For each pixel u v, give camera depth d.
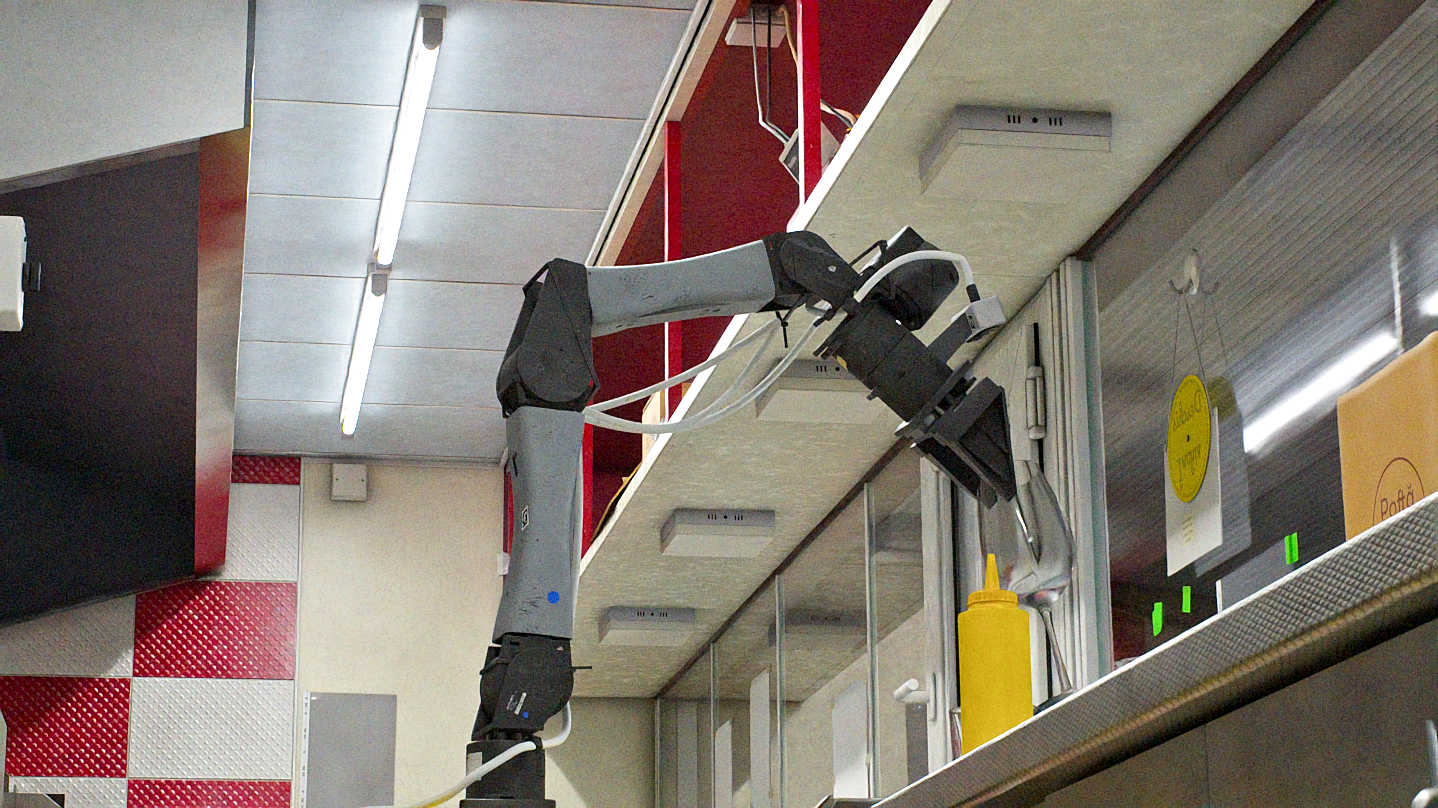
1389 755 1.404
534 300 2.510
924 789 2.203
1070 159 3.430
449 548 7.534
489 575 7.534
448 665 7.455
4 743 3.200
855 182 3.648
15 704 7.231
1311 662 1.510
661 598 6.241
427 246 5.850
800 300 2.533
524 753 2.341
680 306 2.499
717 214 5.675
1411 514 1.327
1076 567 3.856
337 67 4.910
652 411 5.339
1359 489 2.007
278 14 4.685
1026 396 4.054
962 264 2.570
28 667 7.260
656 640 6.443
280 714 7.339
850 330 2.539
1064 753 1.851
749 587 6.135
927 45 3.210
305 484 7.512
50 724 7.233
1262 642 1.508
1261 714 1.576
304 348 6.554
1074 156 3.420
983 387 2.511
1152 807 1.751
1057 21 3.152
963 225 3.822
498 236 5.793
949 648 4.479
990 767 2.020
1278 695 1.552
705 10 4.687
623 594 6.195
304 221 5.692
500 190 5.525
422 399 6.989
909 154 3.556
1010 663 2.304
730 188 5.527
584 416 2.434
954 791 2.115
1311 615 1.442
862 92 5.046
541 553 2.387
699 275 2.498
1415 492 1.916
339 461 7.537
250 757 7.298
